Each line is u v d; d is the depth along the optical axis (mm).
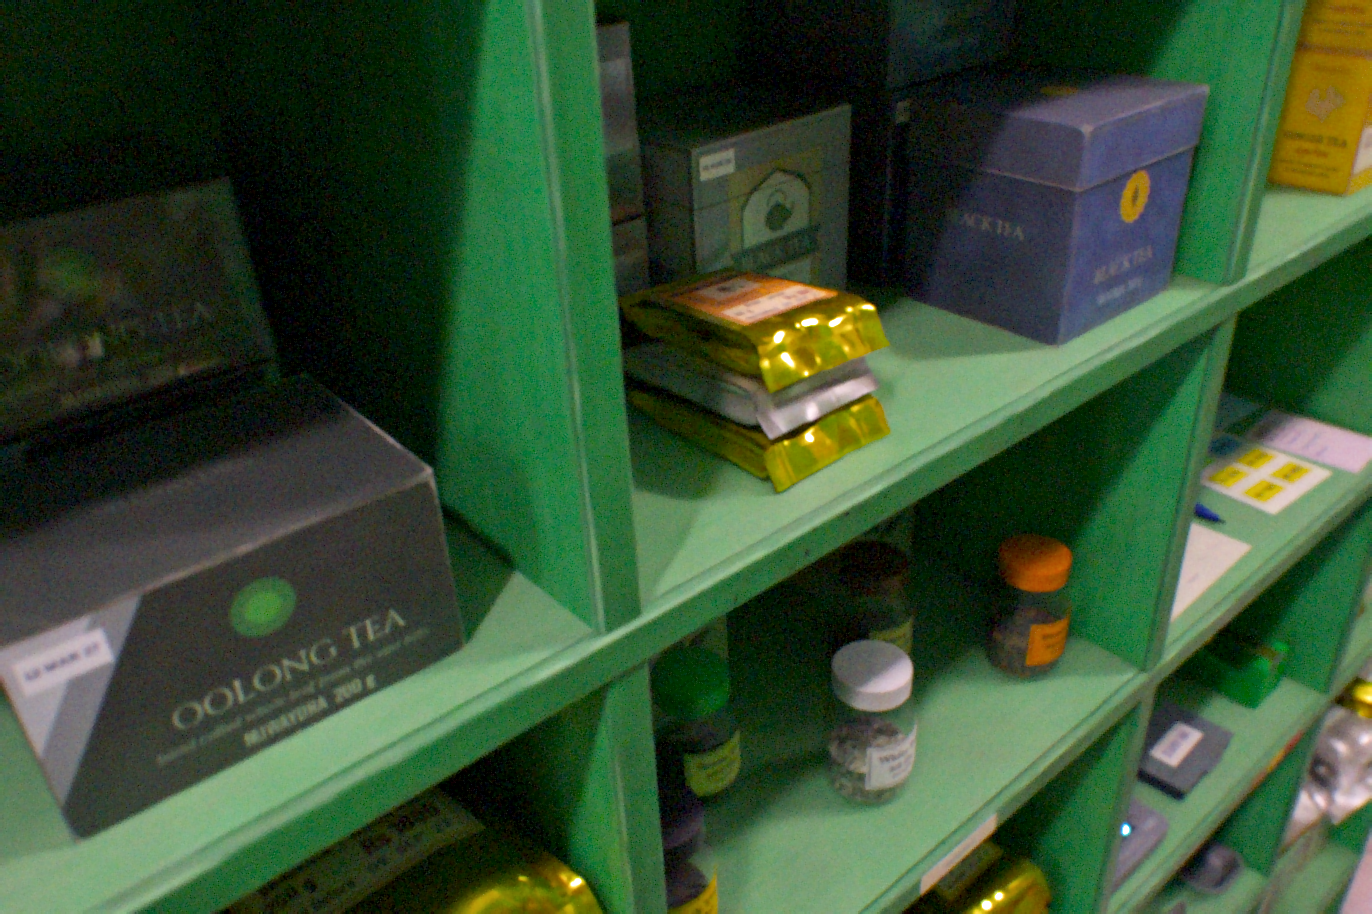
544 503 386
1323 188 767
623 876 457
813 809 685
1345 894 1763
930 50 607
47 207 373
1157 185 581
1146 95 564
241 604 325
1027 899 872
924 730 738
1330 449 1020
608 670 394
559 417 355
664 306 486
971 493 842
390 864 458
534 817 513
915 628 829
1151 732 1114
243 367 428
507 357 368
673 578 418
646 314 507
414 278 401
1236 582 859
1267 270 654
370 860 461
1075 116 534
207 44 475
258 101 454
